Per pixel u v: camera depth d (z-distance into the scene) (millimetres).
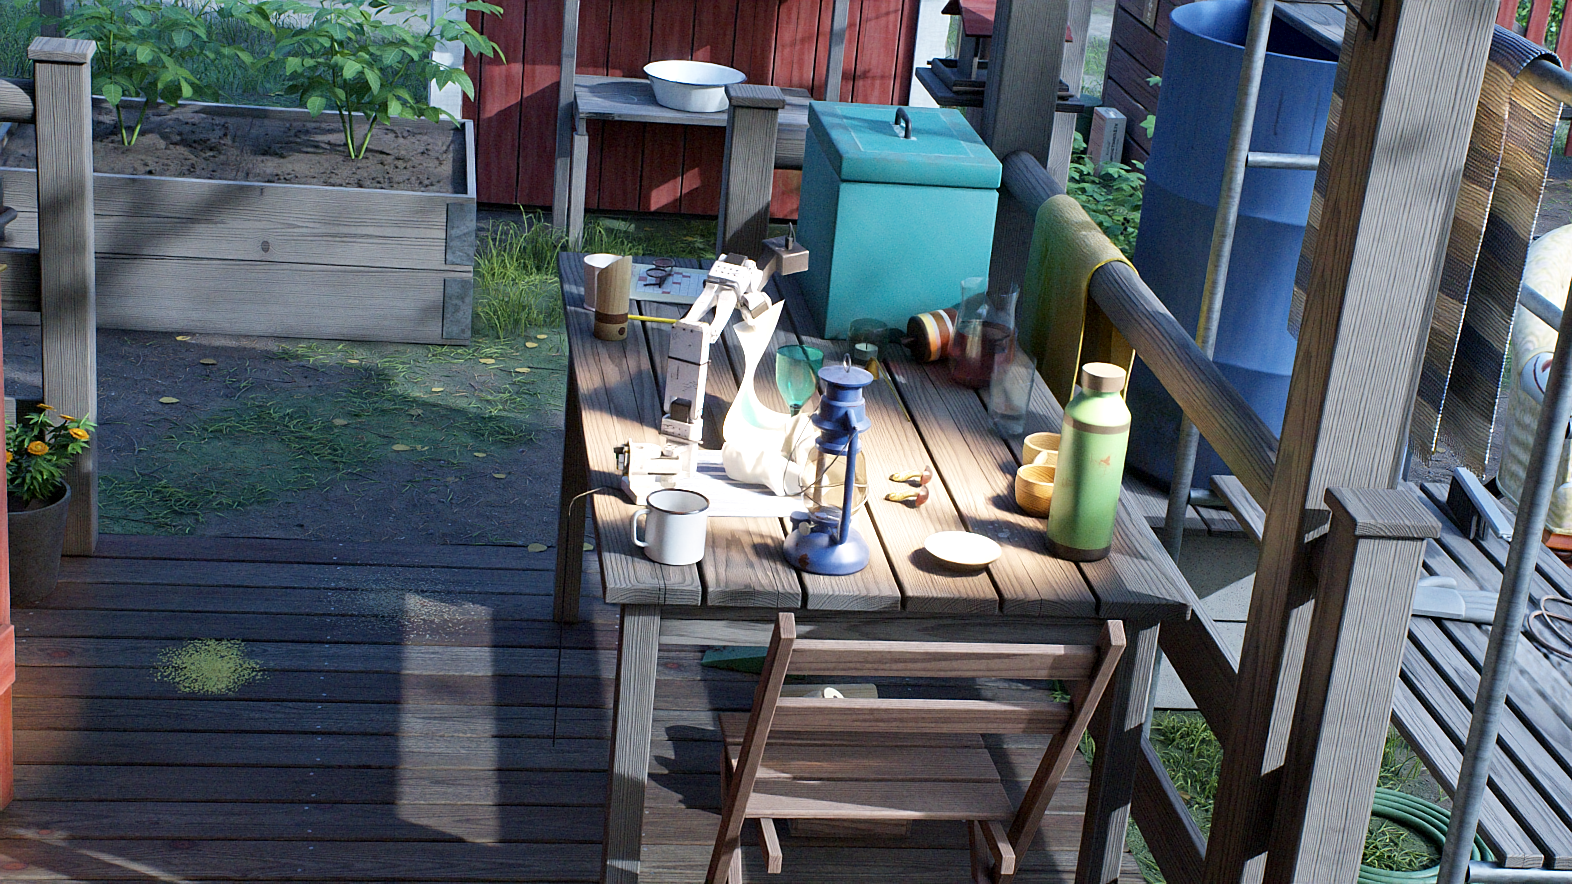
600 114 6983
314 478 5442
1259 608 3218
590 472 3611
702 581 3307
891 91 7558
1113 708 3443
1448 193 2942
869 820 4163
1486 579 4079
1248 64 4107
